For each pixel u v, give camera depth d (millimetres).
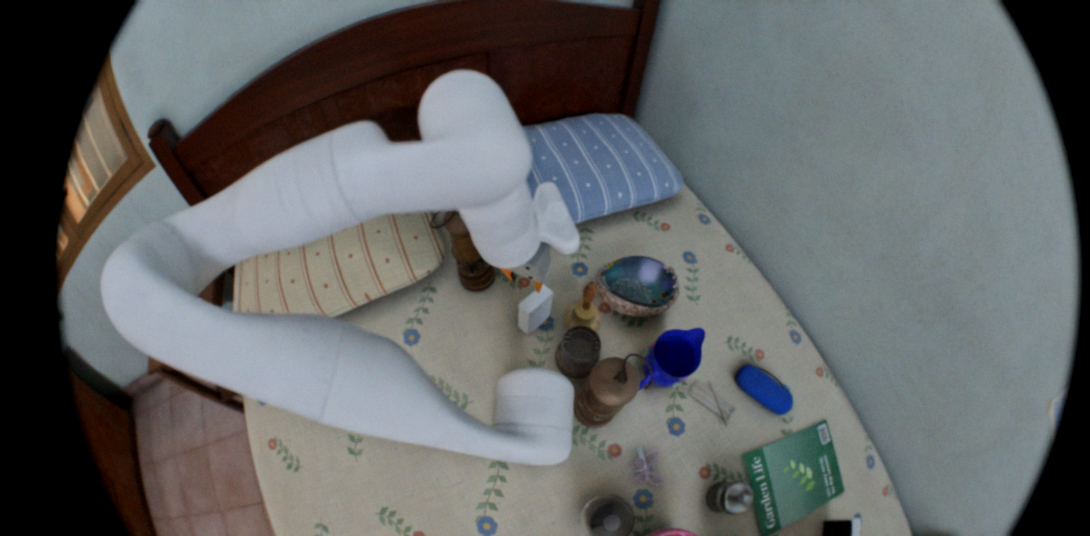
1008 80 150
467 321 740
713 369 722
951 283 427
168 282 135
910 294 536
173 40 279
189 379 663
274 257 628
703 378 709
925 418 517
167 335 132
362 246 671
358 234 682
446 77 213
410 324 721
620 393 469
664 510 558
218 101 501
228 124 528
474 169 200
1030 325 221
